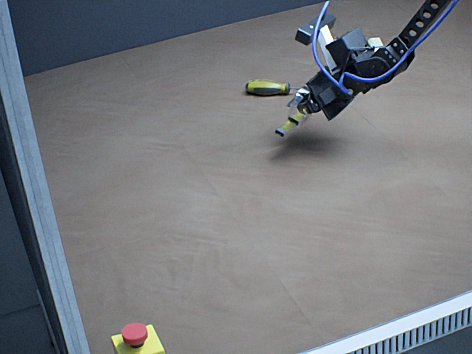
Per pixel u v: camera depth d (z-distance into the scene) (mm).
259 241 1718
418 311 1506
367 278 1592
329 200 1808
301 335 1487
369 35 2450
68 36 2453
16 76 1079
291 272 1630
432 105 2089
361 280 1589
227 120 2126
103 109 2241
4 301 2992
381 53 1754
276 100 2185
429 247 1645
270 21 2595
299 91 1930
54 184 1967
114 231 1794
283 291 1587
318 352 1452
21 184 1146
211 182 1909
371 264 1623
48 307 1365
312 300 1559
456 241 1651
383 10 2589
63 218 1851
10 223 2870
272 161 1953
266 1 2615
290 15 2619
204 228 1772
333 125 2056
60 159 2056
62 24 2431
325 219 1755
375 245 1669
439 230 1685
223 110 2169
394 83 2199
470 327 2388
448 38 2390
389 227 1711
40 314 2995
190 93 2263
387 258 1633
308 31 1813
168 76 2358
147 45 2542
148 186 1921
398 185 1826
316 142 2001
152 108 2217
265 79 2204
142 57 2477
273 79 2280
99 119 2199
